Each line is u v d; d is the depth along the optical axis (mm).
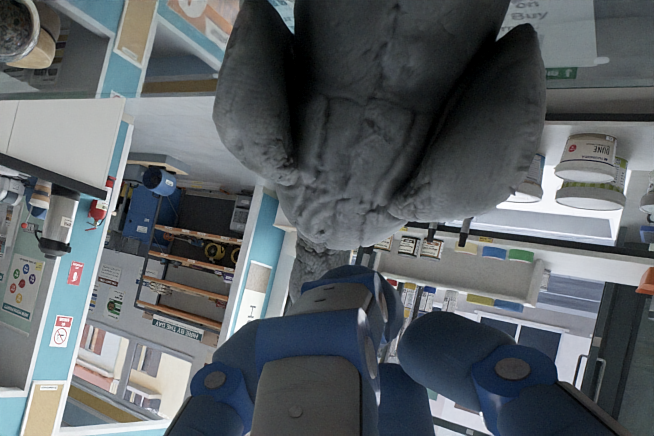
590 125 2704
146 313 8547
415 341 146
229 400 160
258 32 278
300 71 316
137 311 9286
